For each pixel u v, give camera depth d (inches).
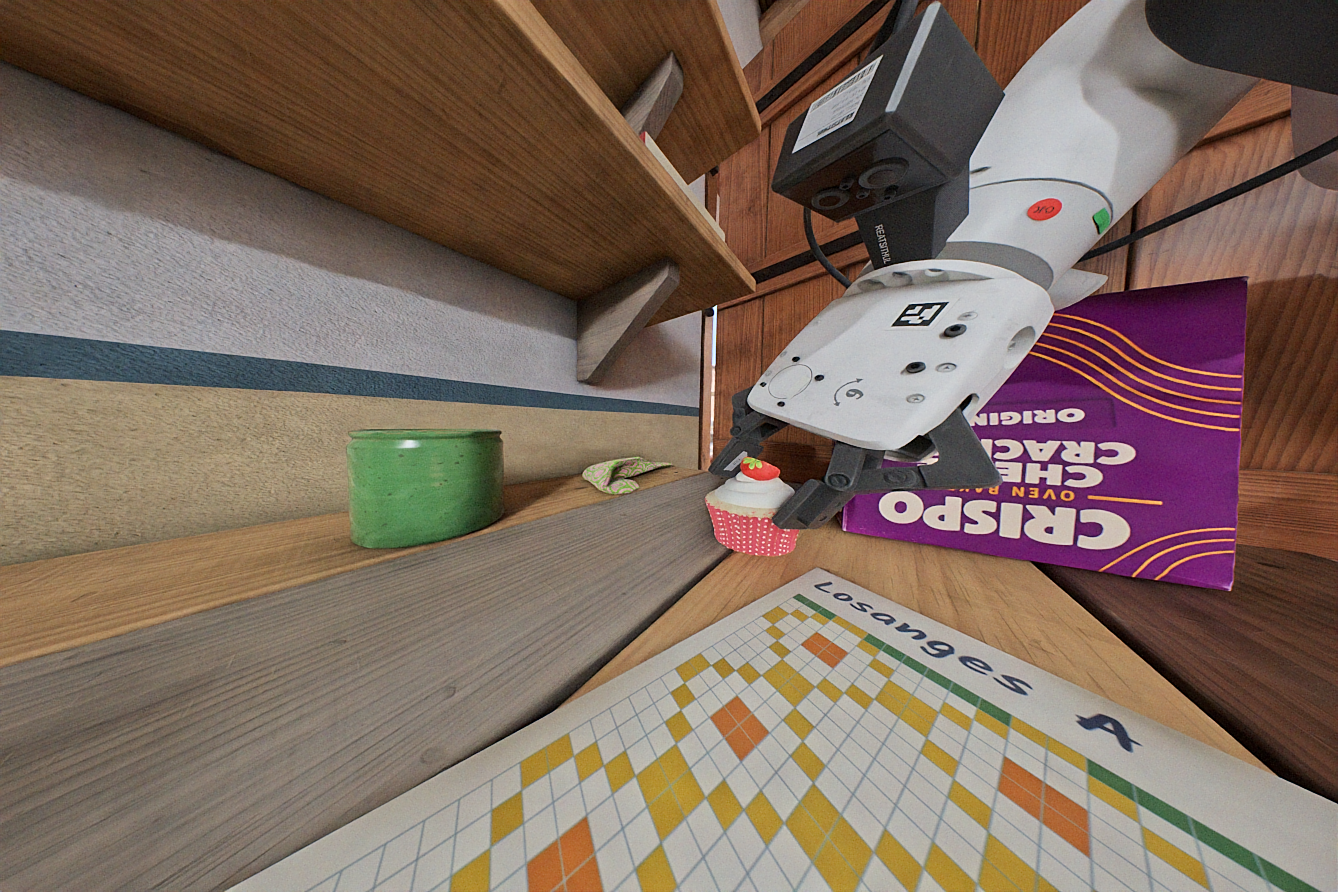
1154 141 3.38
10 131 5.78
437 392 11.62
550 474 15.91
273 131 6.94
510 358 13.87
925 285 4.50
